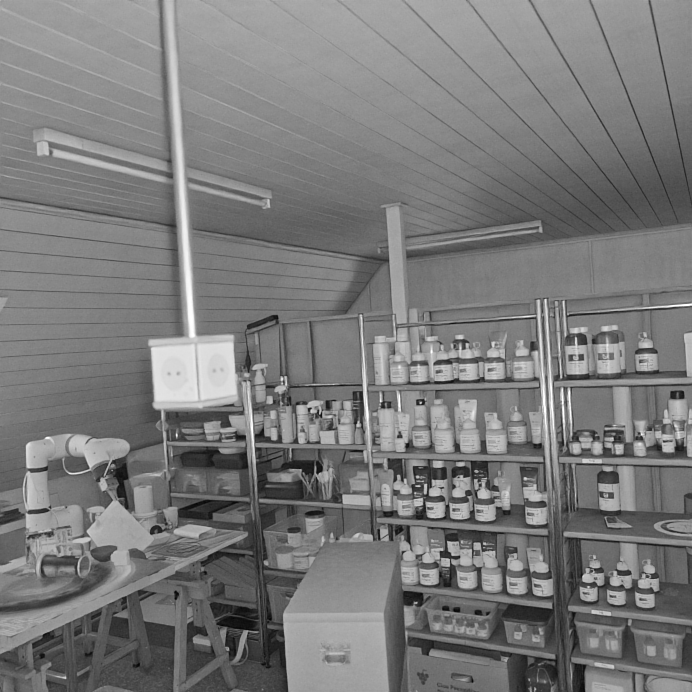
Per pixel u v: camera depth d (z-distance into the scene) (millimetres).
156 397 1061
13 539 4425
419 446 3176
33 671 2537
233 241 4545
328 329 4040
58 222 3365
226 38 1604
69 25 1490
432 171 3064
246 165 2753
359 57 1762
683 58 1915
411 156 2780
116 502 3346
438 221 4463
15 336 3700
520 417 3130
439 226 4678
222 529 3750
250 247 4742
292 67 1799
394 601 2030
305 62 1772
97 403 4724
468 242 5637
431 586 3061
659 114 2430
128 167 2460
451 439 3021
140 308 4324
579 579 3082
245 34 1590
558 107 2276
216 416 6284
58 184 2860
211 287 4739
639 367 2828
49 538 3232
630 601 2771
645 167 3269
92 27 1506
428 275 6359
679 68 1990
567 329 3087
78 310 3918
